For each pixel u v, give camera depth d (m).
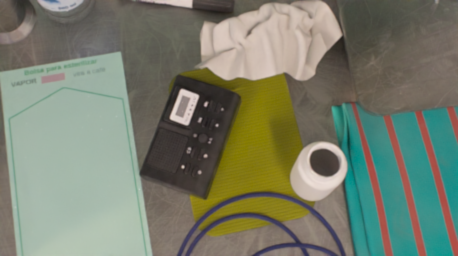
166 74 0.673
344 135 0.638
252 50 0.650
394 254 0.613
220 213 0.628
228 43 0.655
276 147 0.648
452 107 0.658
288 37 0.660
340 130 0.653
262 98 0.663
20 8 0.657
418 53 0.639
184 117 0.626
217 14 0.694
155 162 0.618
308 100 0.668
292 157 0.646
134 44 0.681
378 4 0.654
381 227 0.618
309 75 0.674
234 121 0.647
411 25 0.648
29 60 0.673
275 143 0.650
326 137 0.657
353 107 0.650
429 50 0.640
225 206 0.630
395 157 0.643
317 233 0.628
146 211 0.630
